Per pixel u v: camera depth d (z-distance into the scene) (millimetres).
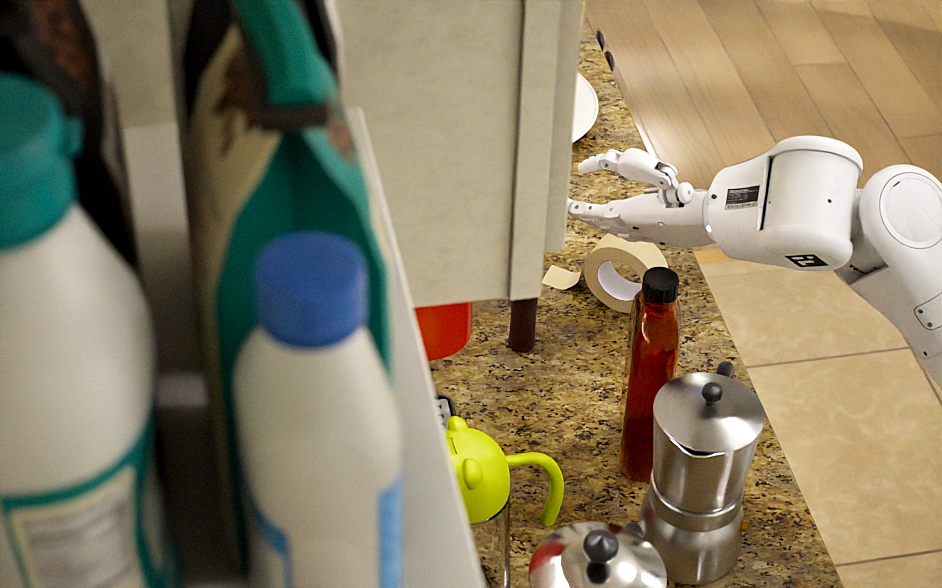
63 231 469
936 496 2844
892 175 1416
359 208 543
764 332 3133
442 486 681
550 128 957
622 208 1533
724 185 1468
